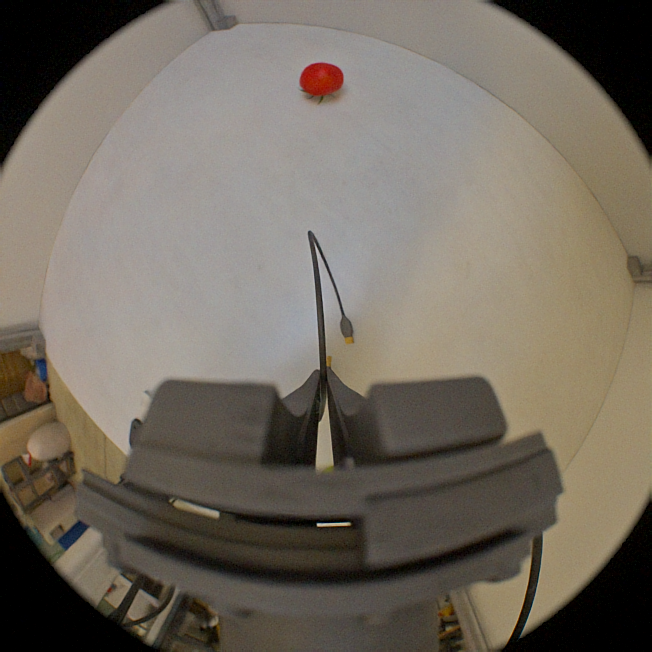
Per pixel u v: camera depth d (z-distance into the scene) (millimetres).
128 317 298
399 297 285
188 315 295
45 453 791
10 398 696
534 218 265
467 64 200
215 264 287
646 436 123
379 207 275
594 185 223
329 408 120
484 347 288
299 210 278
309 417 71
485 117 247
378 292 285
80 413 1114
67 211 281
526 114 225
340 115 260
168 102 256
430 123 256
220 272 288
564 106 136
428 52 218
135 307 296
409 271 282
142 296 294
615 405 249
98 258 290
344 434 58
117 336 302
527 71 129
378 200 274
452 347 289
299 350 295
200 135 266
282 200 277
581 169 224
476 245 275
